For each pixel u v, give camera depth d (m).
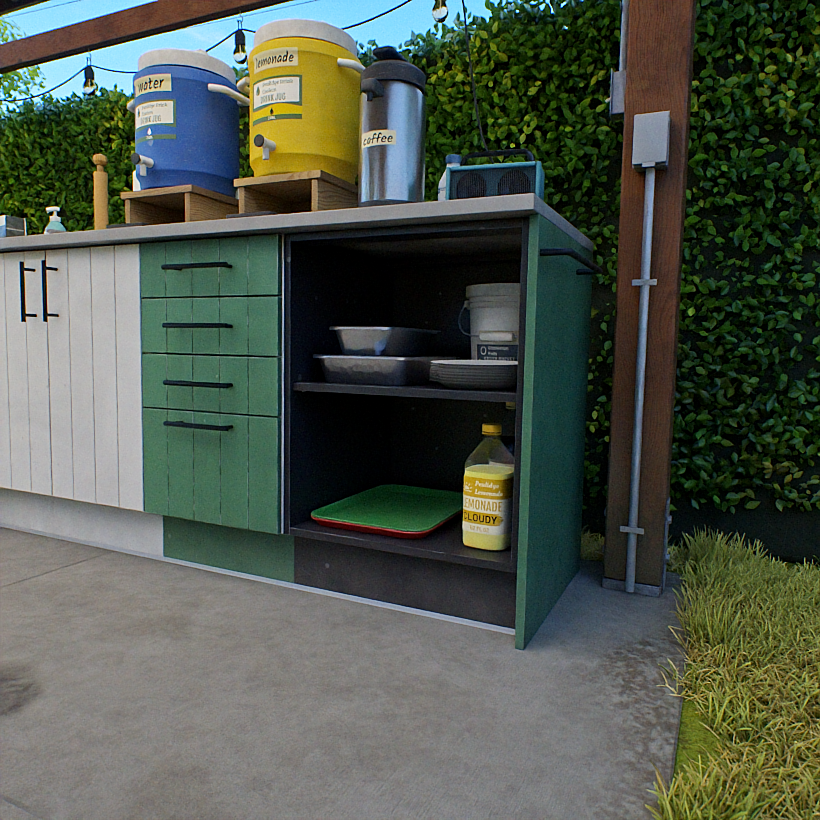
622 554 1.660
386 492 1.941
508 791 0.904
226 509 1.636
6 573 1.708
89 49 2.310
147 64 1.750
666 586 1.709
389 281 1.973
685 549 1.952
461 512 1.686
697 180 1.959
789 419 1.885
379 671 1.231
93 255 1.774
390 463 2.044
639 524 1.637
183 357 1.662
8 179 3.219
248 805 0.866
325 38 1.577
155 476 1.733
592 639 1.386
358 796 0.888
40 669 1.213
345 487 1.808
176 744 0.995
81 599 1.546
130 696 1.127
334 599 1.577
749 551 1.880
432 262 1.859
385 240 1.485
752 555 1.845
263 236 1.530
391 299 1.991
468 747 1.002
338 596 1.586
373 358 1.498
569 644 1.360
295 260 1.544
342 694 1.147
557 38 2.104
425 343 1.731
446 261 1.840
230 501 1.629
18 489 1.982
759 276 1.902
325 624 1.434
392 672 1.228
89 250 1.780
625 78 1.616
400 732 1.037
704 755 1.007
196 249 1.619
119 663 1.242
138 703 1.106
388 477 2.039
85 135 2.924
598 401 2.129
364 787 0.906
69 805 0.860
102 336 1.781
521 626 1.325
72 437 1.864
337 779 0.922
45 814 0.843
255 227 1.489
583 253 1.639
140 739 1.006
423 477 1.998
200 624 1.421
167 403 1.699
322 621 1.449
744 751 1.011
